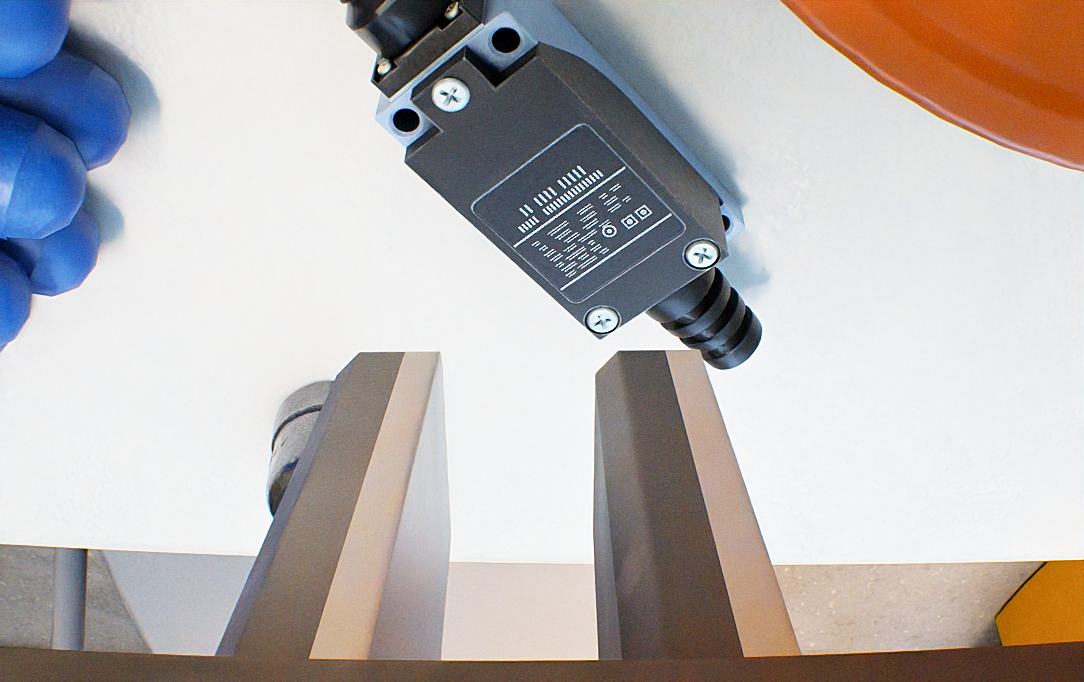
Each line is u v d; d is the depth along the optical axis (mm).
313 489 81
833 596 1470
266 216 228
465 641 794
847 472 273
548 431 264
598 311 211
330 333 246
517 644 796
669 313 214
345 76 209
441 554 105
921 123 216
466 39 183
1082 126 103
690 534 75
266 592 68
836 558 293
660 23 204
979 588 1468
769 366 253
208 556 740
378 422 91
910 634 1524
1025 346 250
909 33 97
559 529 284
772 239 232
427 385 98
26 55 168
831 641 1529
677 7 202
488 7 186
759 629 64
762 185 224
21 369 252
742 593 68
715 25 204
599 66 202
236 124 215
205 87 210
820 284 239
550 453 268
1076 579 1374
